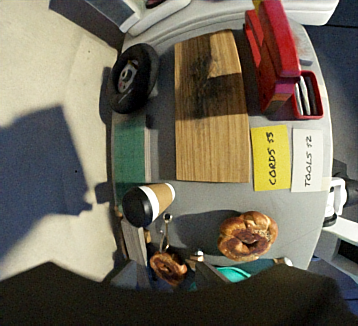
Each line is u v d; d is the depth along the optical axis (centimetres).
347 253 11.4
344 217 43.5
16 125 11.4
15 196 11.2
